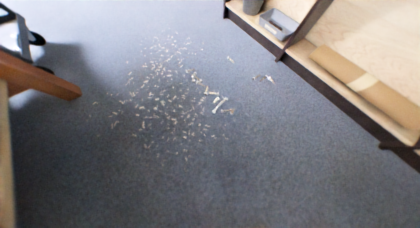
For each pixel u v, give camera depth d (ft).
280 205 1.505
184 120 1.930
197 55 2.498
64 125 1.869
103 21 2.895
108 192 1.532
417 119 1.408
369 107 1.686
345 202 1.527
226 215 1.457
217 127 1.892
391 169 1.688
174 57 2.467
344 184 1.606
